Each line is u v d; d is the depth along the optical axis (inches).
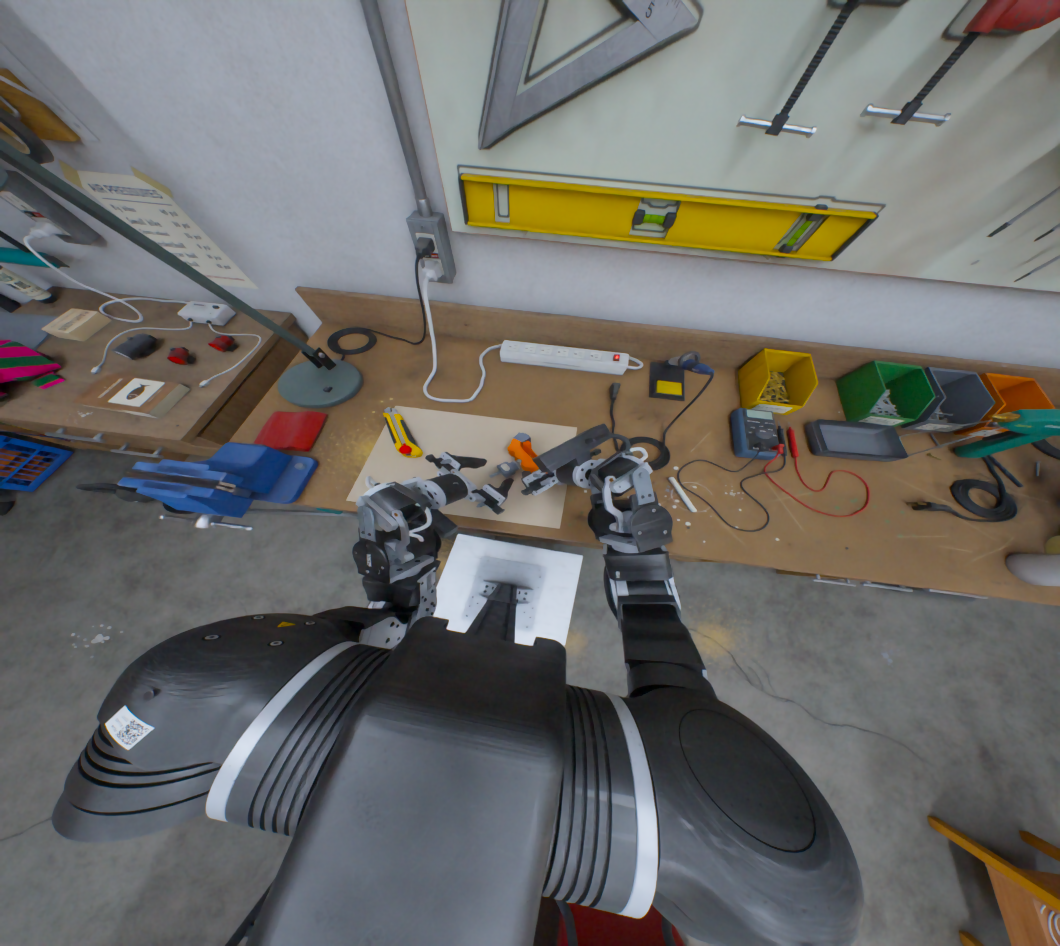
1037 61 10.12
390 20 11.31
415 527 12.81
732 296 20.36
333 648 6.99
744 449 20.96
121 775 4.75
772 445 20.92
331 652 6.80
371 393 23.65
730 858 4.28
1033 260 15.67
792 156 13.09
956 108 11.28
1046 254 15.34
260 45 12.33
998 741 42.52
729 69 11.09
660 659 8.74
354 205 17.88
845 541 19.33
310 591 48.78
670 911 4.99
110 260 24.45
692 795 4.91
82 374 23.72
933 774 40.74
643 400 24.07
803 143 12.67
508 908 3.64
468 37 11.16
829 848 4.47
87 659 43.93
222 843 36.16
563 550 52.81
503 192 15.82
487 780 4.15
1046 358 21.85
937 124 11.09
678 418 23.36
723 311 21.58
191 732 5.01
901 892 35.87
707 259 18.23
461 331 25.82
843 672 45.75
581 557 34.55
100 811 4.61
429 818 3.97
